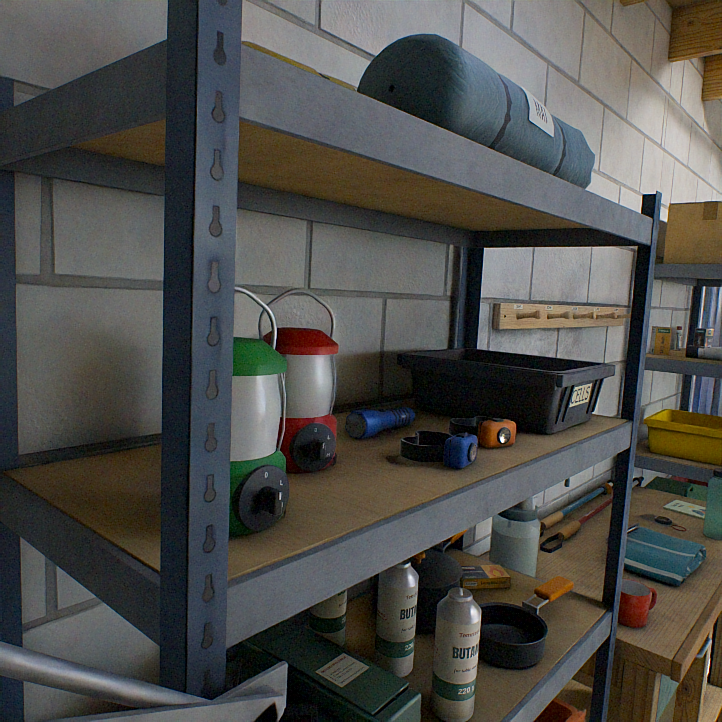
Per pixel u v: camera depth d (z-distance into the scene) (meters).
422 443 0.904
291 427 0.744
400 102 0.689
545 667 1.043
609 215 0.980
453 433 0.968
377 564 0.607
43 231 0.747
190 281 0.408
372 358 1.253
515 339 1.728
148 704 0.392
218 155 0.411
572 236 1.279
